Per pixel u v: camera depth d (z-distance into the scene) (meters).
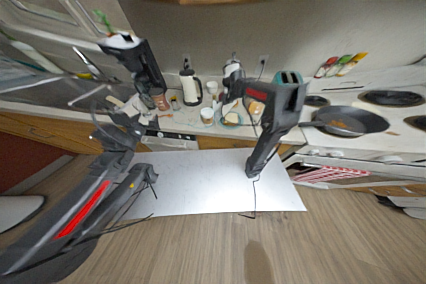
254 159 0.440
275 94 0.242
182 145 0.932
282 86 0.275
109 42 0.645
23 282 0.244
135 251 1.033
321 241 1.060
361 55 0.728
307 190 1.301
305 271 0.962
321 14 0.651
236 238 1.052
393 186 0.979
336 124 0.662
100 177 0.316
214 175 0.576
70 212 0.279
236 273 0.940
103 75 1.019
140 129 0.427
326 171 0.713
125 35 0.673
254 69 0.855
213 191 0.528
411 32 0.718
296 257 0.997
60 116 0.778
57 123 0.908
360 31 0.699
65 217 0.274
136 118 0.484
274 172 0.580
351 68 0.774
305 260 0.992
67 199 0.292
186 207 0.490
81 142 1.187
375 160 0.666
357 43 0.732
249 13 0.655
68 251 0.283
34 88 0.969
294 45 0.734
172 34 0.769
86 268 1.014
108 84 1.038
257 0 0.442
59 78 1.058
